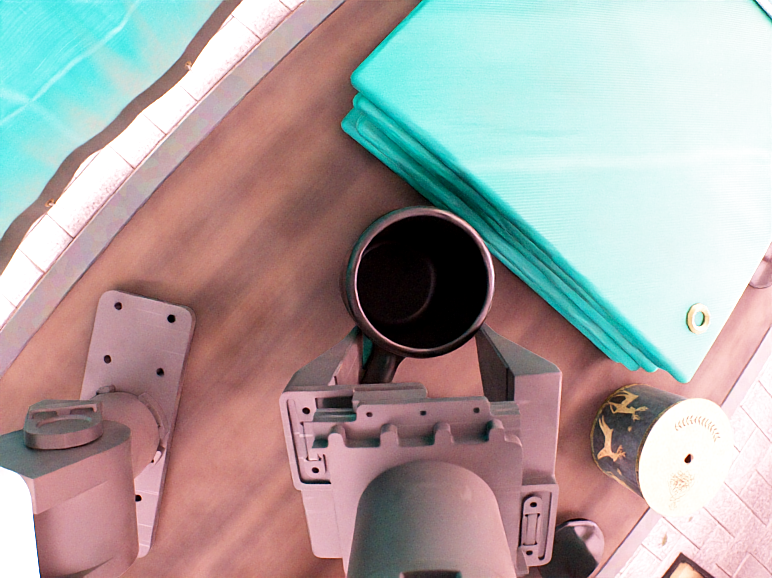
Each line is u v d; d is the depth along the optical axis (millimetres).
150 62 776
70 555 161
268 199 311
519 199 251
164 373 290
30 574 141
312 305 317
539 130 253
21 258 887
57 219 899
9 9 467
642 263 265
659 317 268
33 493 143
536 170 252
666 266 268
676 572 1151
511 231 267
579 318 313
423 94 241
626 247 263
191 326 294
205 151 303
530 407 173
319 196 317
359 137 310
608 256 261
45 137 713
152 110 930
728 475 1207
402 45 239
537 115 252
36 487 144
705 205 274
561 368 350
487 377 216
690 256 272
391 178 325
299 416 171
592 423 355
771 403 1231
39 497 145
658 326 268
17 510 138
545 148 253
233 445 308
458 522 125
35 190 786
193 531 303
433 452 153
